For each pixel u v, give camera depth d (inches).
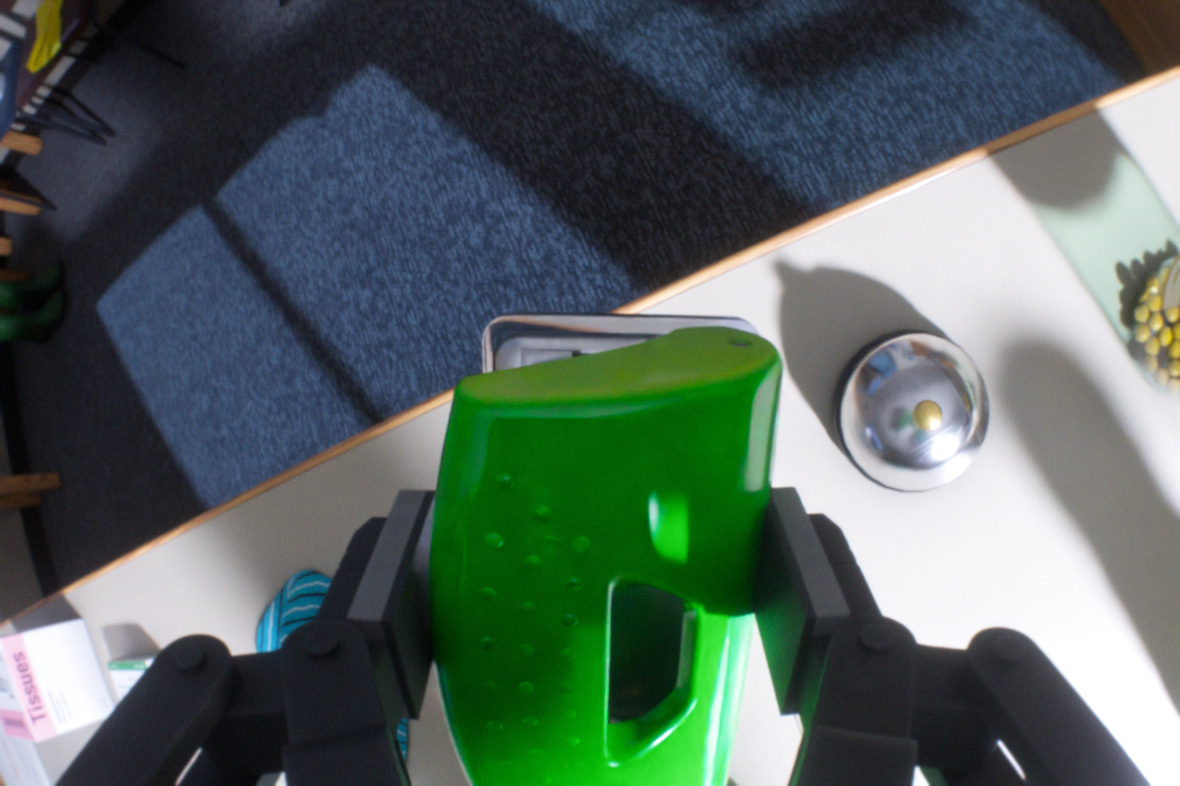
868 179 49.19
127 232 76.35
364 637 3.32
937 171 13.55
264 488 19.10
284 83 67.48
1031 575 12.78
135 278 75.23
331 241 64.29
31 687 19.10
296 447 65.33
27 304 81.09
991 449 13.19
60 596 23.93
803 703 3.60
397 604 3.64
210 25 72.99
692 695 4.60
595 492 3.89
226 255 69.24
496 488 3.85
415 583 4.06
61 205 83.87
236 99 70.03
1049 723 2.51
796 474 14.54
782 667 3.89
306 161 65.77
